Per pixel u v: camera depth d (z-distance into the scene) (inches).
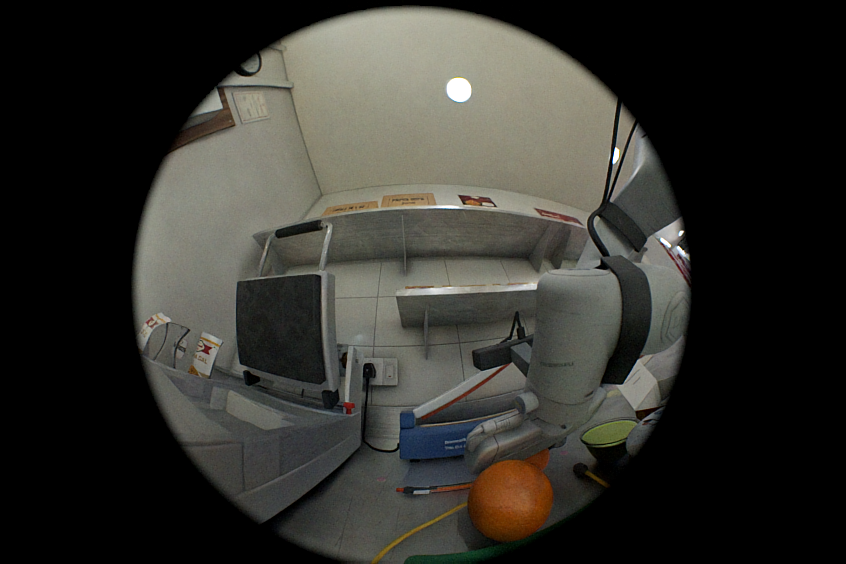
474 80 22.32
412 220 23.51
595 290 2.49
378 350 20.54
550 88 17.40
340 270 28.78
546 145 34.29
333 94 24.63
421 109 31.32
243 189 19.51
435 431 9.88
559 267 26.73
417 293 15.41
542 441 3.91
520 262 29.05
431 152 43.16
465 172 48.63
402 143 40.50
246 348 8.85
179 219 8.14
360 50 14.78
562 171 40.53
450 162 45.88
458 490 4.51
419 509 3.36
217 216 15.14
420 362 19.55
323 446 5.61
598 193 42.45
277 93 16.41
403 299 15.85
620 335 2.05
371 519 2.61
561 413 3.10
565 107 20.49
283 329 9.04
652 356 7.72
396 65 19.81
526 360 6.10
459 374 18.41
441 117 33.22
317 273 10.31
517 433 3.95
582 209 52.33
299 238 24.43
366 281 27.10
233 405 5.90
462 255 29.94
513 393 15.80
